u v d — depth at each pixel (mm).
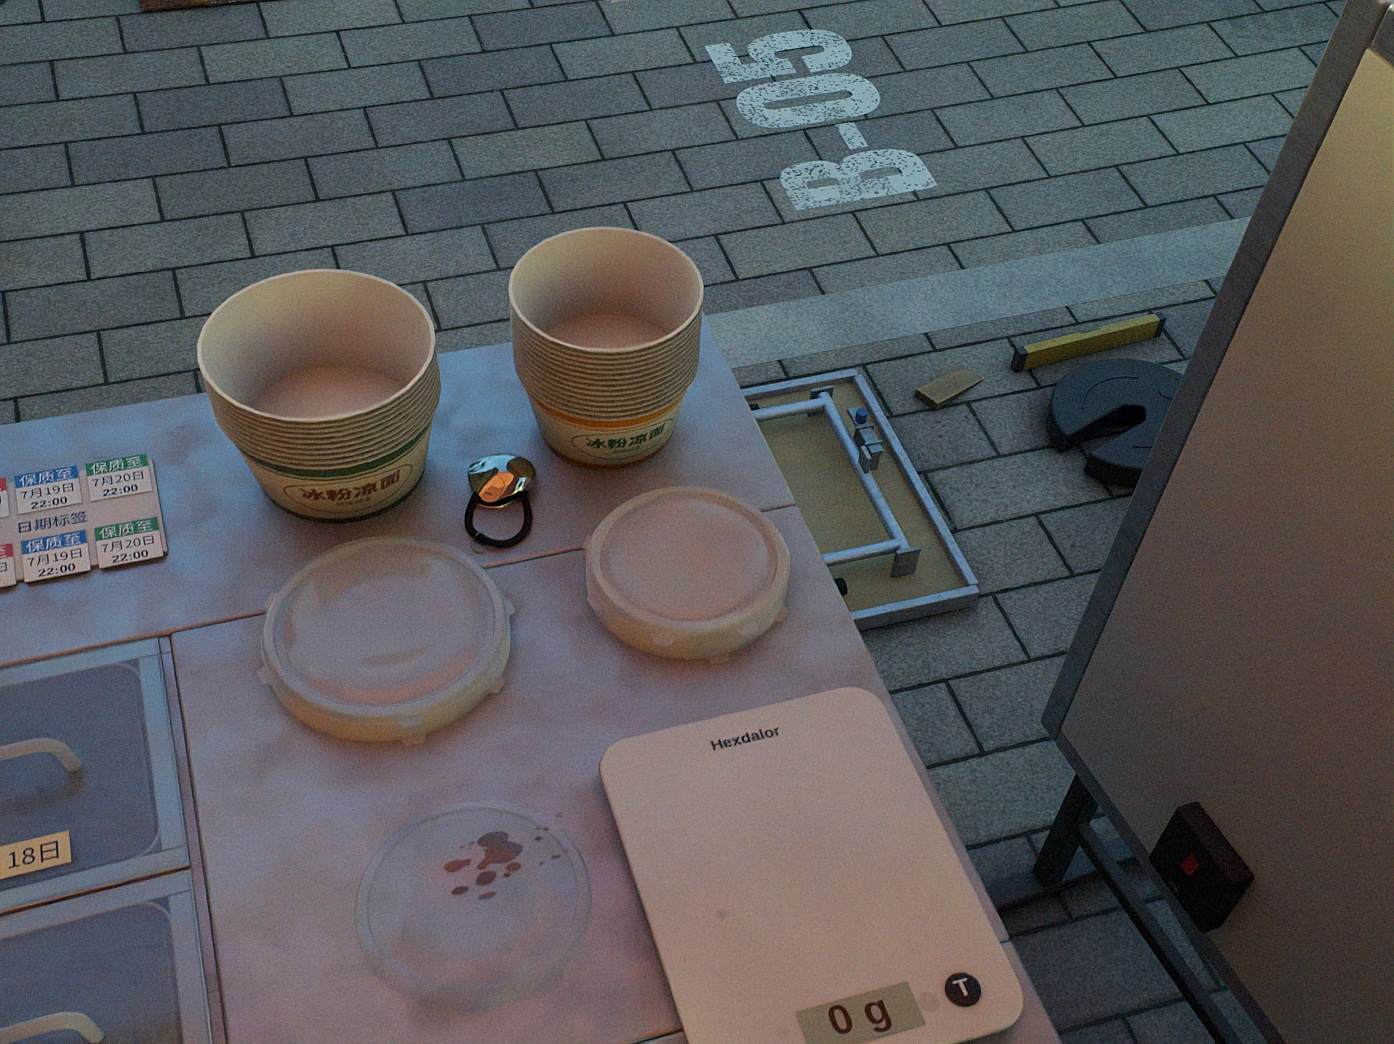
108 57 2779
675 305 1070
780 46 2902
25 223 2500
